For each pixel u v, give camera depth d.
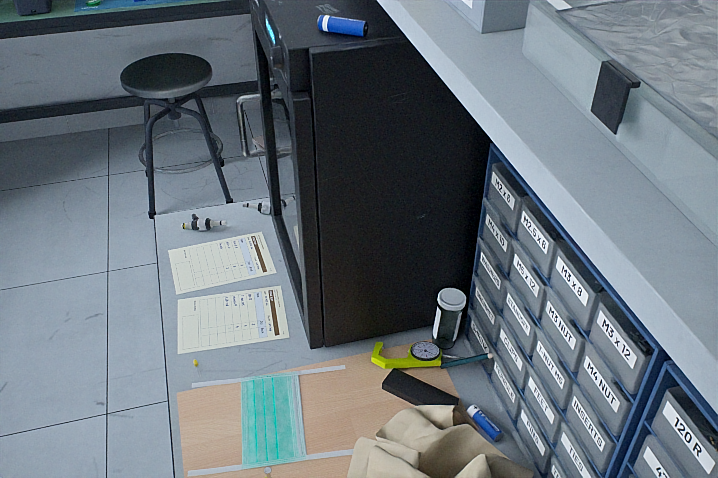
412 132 0.734
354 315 0.881
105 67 2.902
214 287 1.012
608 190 0.386
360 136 0.719
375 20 0.708
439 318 0.890
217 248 1.081
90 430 1.828
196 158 2.863
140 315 2.158
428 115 0.726
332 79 0.670
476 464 0.668
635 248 0.346
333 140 0.713
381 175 0.757
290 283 1.019
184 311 0.973
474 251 0.869
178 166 2.816
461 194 0.805
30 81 2.854
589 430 0.644
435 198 0.798
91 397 1.911
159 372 1.980
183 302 0.987
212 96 3.015
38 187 2.701
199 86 2.318
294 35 0.678
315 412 0.837
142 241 2.441
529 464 0.784
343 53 0.657
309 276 0.819
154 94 2.261
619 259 0.345
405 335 0.938
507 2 0.545
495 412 0.840
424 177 0.775
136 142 2.962
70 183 2.722
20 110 2.842
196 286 1.013
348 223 0.786
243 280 1.024
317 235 0.786
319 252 0.809
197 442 0.804
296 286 0.949
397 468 0.690
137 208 2.593
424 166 0.766
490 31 0.556
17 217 2.550
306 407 0.843
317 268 0.815
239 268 1.044
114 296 2.224
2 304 2.196
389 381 0.856
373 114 0.707
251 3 0.876
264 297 0.995
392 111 0.711
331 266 0.819
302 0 0.752
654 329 0.327
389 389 0.853
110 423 1.845
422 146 0.748
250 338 0.933
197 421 0.827
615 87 0.392
